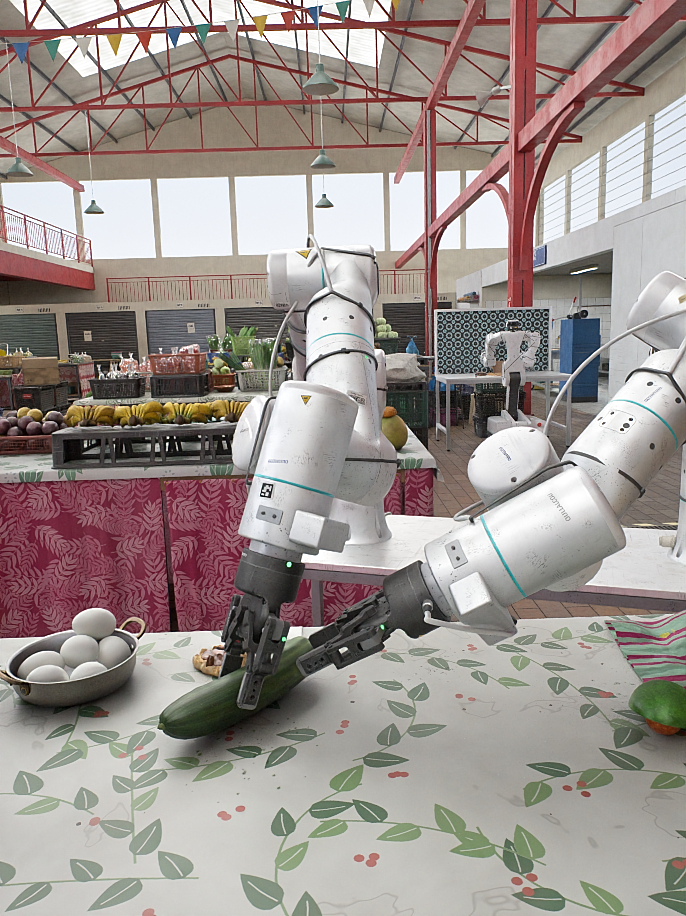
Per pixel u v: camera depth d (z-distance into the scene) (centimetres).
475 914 53.5
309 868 58.6
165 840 62.4
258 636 79.7
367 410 97.9
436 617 75.2
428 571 76.3
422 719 80.5
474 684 88.1
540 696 84.8
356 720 80.7
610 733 76.7
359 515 156.5
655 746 74.1
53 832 63.9
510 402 760.1
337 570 144.5
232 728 79.9
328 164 1475.4
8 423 286.6
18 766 73.9
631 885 55.8
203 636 104.6
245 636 79.5
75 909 55.1
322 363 101.4
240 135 2771.3
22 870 59.4
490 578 72.2
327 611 258.1
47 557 253.0
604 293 1801.8
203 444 250.2
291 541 78.2
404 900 55.1
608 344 97.1
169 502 249.9
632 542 152.5
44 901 56.0
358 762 72.9
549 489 72.9
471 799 66.6
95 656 91.9
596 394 1239.4
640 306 99.9
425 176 1911.3
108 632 95.1
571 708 81.9
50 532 251.2
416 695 85.9
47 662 89.7
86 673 85.6
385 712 82.3
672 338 98.5
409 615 75.2
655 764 71.1
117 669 87.2
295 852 60.5
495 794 67.2
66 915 54.6
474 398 894.4
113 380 533.0
